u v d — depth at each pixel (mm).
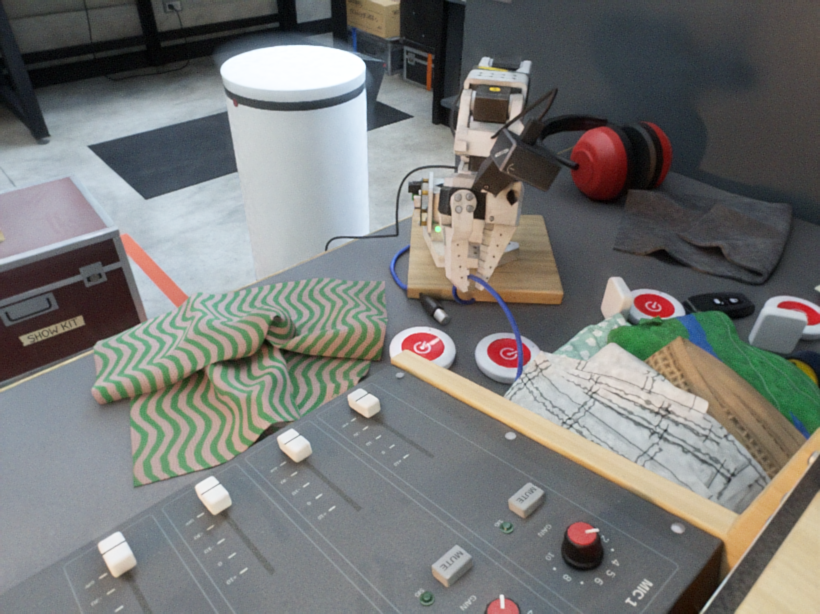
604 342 514
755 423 414
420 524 345
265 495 383
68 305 1541
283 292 623
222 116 3030
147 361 526
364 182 1616
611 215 767
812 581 183
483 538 330
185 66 3615
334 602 308
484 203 519
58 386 514
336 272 656
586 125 892
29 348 1532
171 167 2561
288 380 509
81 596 334
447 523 342
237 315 584
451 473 377
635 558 305
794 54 768
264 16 3847
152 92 3299
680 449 401
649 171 763
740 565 199
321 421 443
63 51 3205
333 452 411
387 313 601
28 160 2598
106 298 1597
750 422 414
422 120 3049
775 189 853
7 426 479
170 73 3562
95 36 3385
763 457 408
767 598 179
